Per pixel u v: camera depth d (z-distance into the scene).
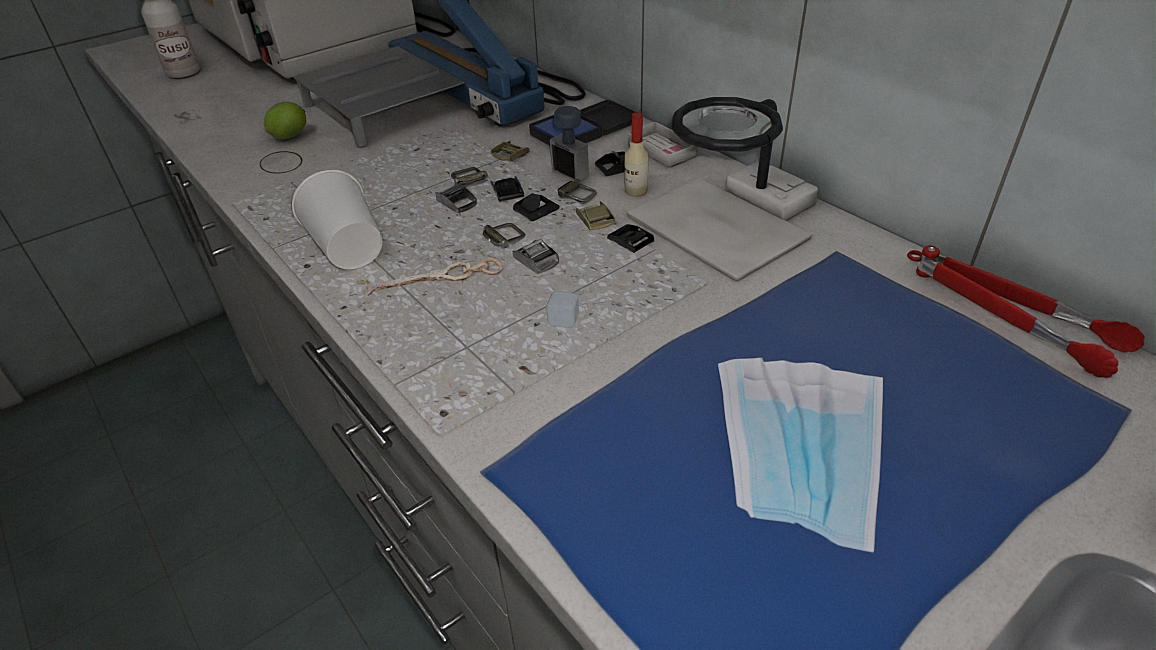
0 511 1.678
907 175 0.784
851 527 0.538
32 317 1.872
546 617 0.704
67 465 1.773
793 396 0.626
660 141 0.998
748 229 0.830
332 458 1.421
